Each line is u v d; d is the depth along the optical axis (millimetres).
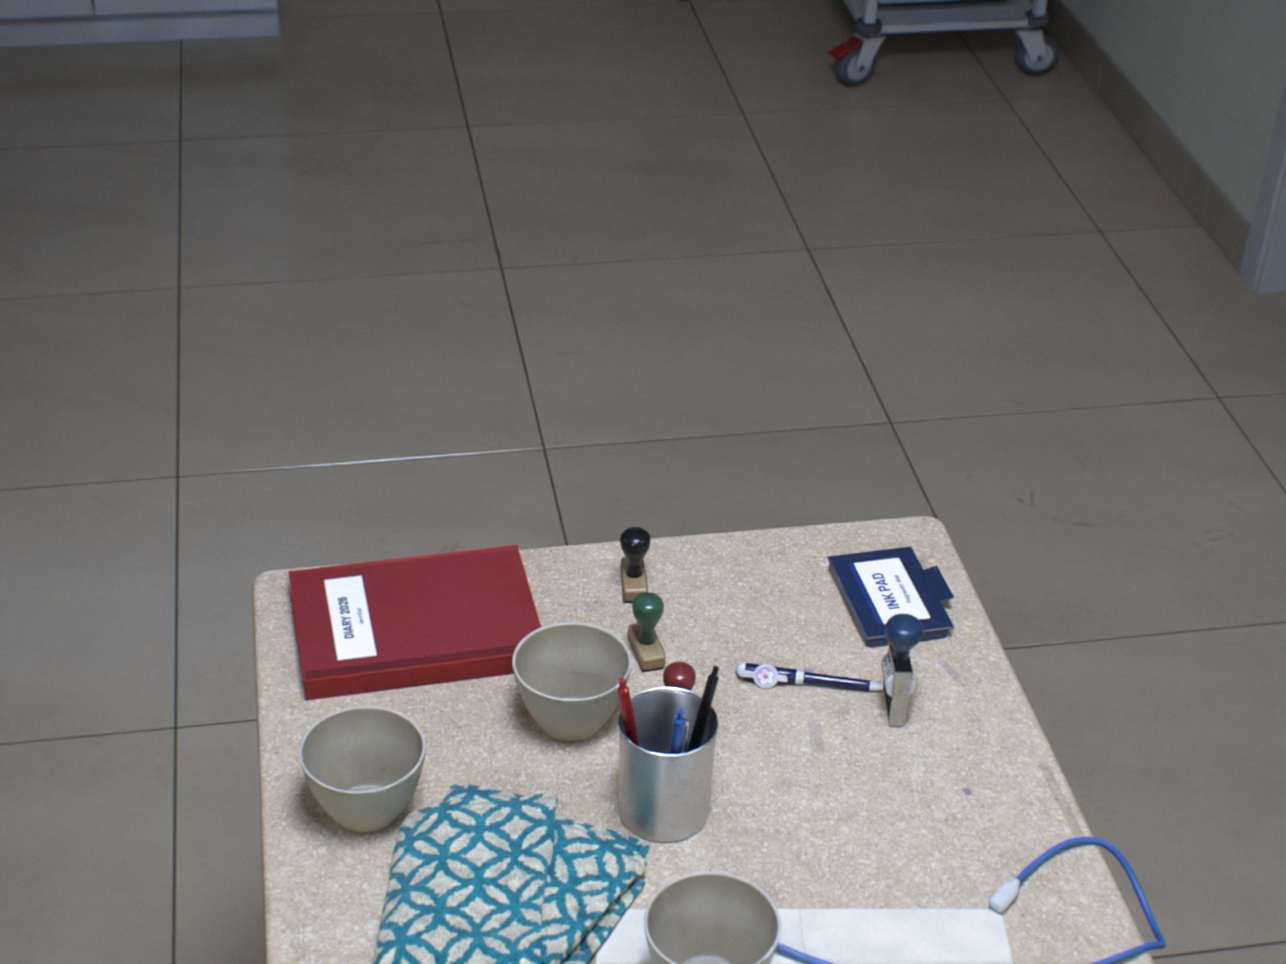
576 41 4763
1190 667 3052
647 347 3712
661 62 4686
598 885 1594
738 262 3969
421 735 1652
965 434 3524
